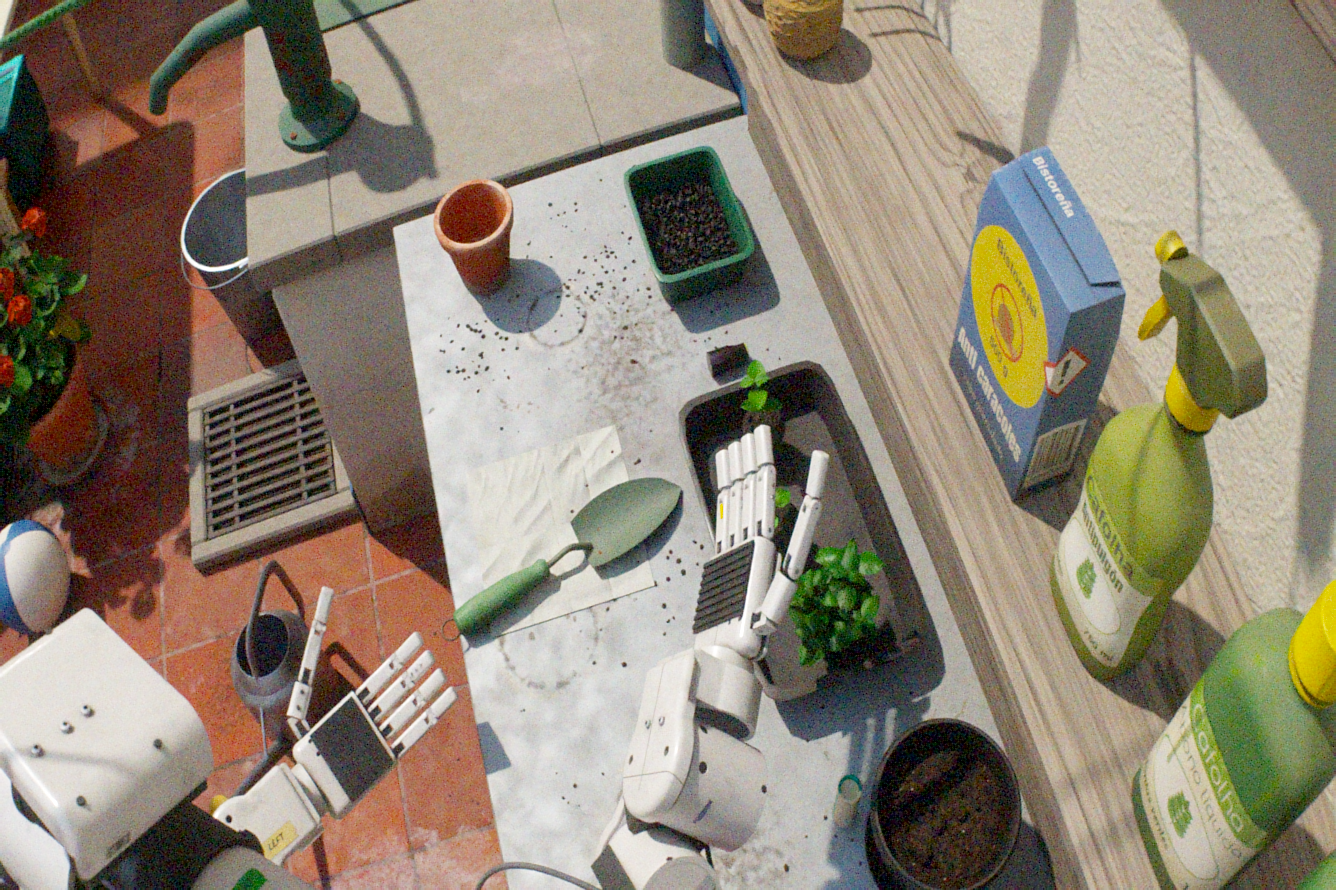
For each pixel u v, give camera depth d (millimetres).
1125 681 653
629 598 1215
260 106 1860
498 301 1442
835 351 1358
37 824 525
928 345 795
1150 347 752
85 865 448
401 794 1980
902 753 1008
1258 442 636
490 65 1846
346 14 1959
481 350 1403
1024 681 661
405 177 1724
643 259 1457
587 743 1136
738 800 827
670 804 804
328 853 1930
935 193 870
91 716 491
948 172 881
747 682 860
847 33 978
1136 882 589
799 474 1271
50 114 3151
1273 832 466
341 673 2109
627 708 1151
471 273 1405
